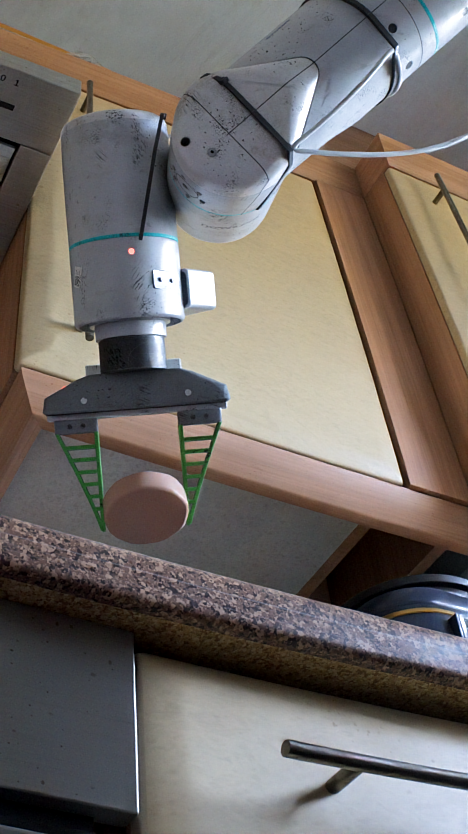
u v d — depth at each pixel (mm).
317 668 635
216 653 625
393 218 1763
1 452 1218
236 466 1228
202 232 998
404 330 1582
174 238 974
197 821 533
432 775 571
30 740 531
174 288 959
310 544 1364
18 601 595
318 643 623
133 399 960
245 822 543
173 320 1004
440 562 1514
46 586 586
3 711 537
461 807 604
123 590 594
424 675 642
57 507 1323
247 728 591
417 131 2380
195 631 611
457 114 2351
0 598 592
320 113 856
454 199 1843
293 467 1252
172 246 968
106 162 957
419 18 861
